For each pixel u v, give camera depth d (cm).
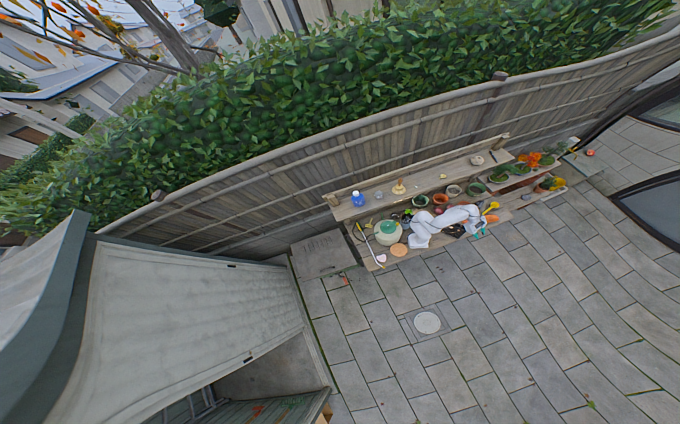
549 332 145.0
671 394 107.6
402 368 160.9
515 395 125.3
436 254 209.5
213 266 129.9
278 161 96.9
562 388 119.2
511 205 177.6
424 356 162.6
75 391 39.4
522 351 143.4
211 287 118.0
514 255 189.1
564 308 151.3
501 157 110.8
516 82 86.4
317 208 162.8
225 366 90.2
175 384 61.8
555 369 127.4
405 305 190.4
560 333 141.5
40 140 515.0
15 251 366.8
